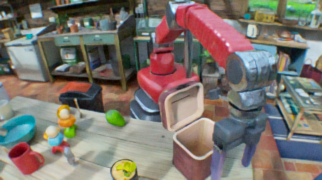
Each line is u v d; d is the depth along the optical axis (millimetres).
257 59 271
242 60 272
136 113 1121
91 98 1599
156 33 877
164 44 955
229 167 560
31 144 671
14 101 1003
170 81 965
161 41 851
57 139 601
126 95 2485
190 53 916
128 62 2778
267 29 2135
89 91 1660
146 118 1054
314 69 1953
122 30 2226
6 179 515
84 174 554
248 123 318
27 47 2650
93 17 2717
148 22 2567
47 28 2720
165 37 782
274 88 2129
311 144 1461
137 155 631
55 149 619
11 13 2992
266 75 274
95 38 2255
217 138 344
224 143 325
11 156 515
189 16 469
